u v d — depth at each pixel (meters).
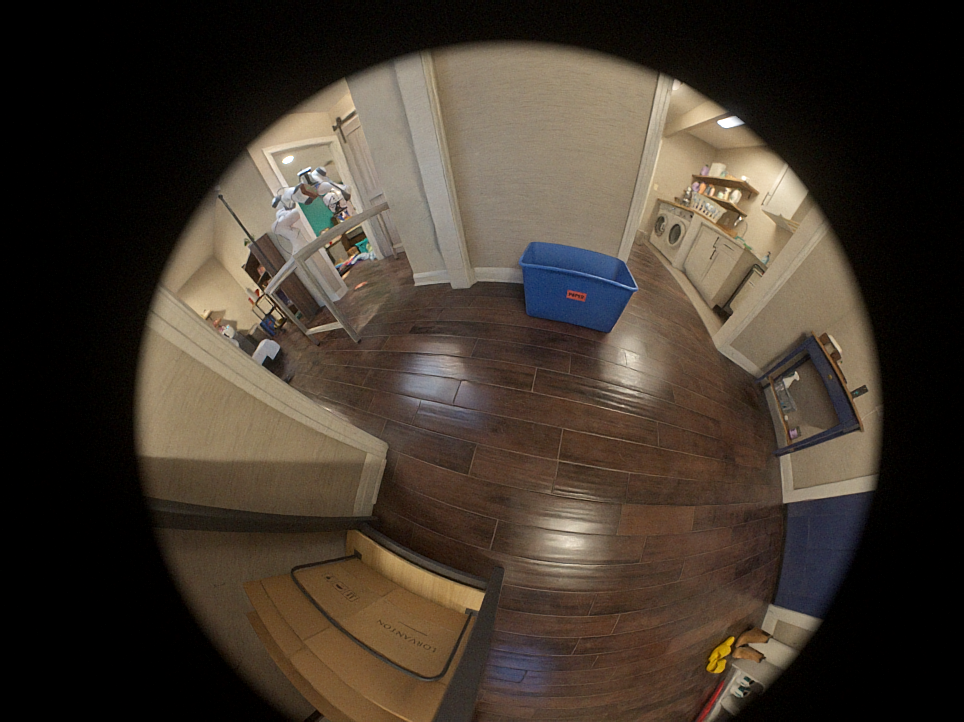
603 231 0.634
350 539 0.440
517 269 1.046
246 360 0.125
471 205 0.632
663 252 1.683
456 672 0.087
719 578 0.339
